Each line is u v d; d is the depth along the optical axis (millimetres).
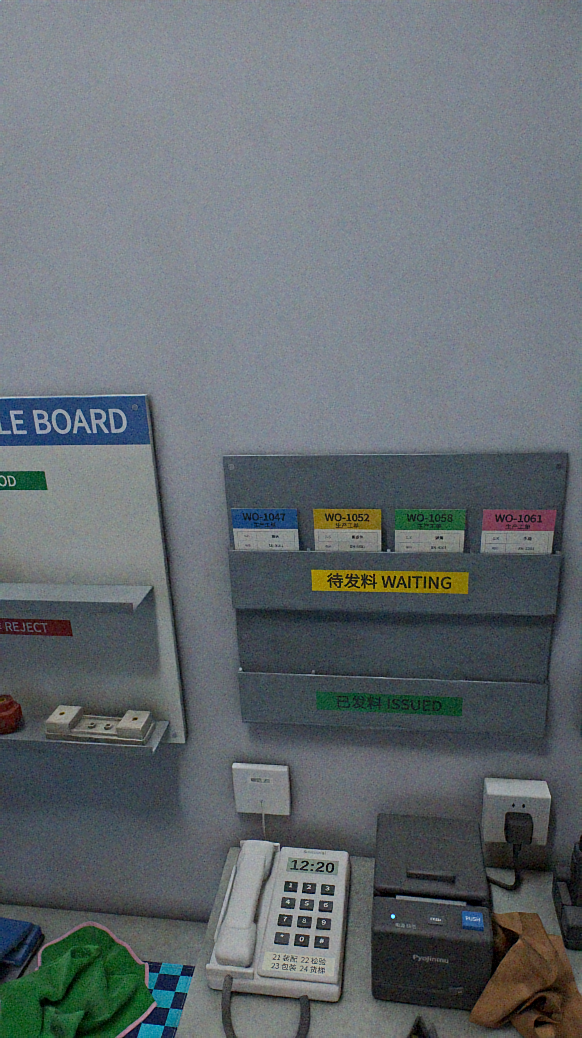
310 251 785
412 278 780
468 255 763
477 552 872
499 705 928
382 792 1030
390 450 851
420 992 836
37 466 906
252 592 921
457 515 843
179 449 888
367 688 947
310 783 1043
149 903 1177
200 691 1013
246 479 881
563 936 910
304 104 735
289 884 970
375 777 1022
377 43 707
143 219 798
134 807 1108
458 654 925
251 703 982
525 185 733
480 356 798
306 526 892
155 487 893
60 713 996
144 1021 1010
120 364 861
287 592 914
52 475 907
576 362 786
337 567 891
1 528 945
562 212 736
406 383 820
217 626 971
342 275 789
